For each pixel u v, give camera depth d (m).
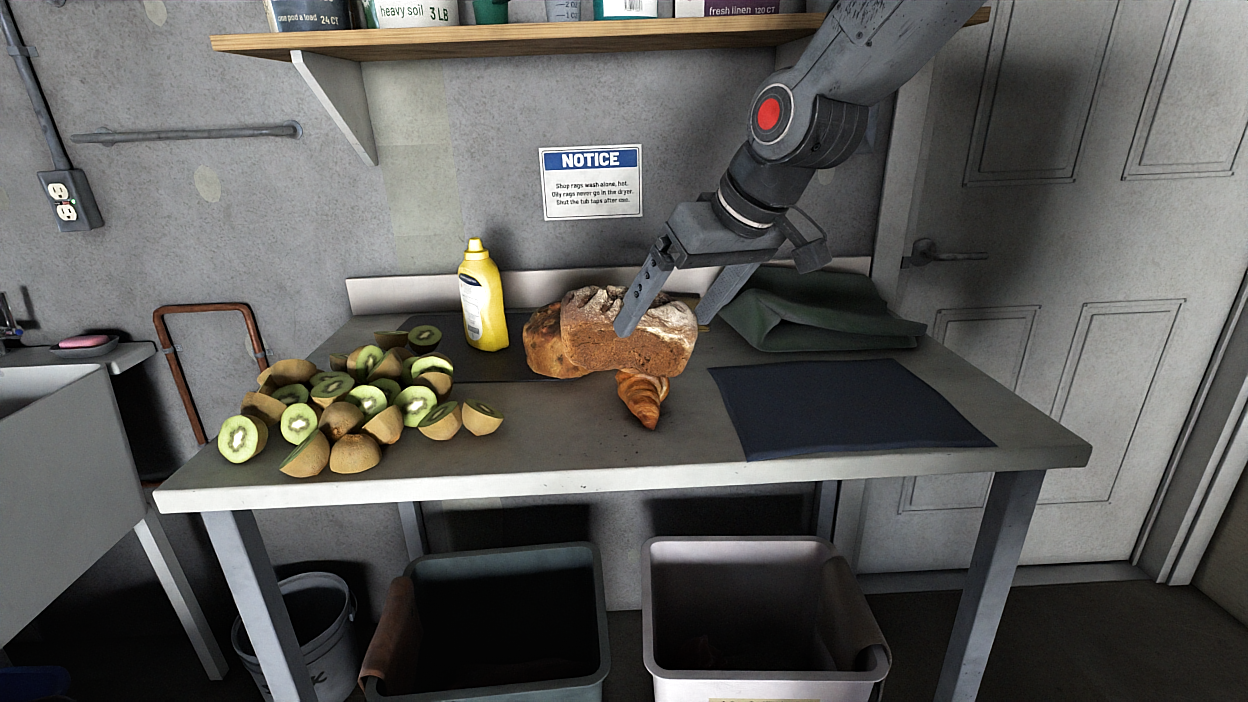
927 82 1.069
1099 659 1.396
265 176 1.110
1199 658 1.388
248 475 0.677
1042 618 1.510
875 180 1.151
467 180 1.126
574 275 1.191
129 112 1.059
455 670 1.346
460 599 1.277
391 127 1.083
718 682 0.977
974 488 1.547
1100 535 1.633
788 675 0.955
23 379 1.128
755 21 0.806
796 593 1.295
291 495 0.661
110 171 1.098
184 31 1.012
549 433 0.741
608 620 1.554
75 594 1.498
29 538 0.959
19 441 0.941
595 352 0.688
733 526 1.481
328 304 1.214
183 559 1.465
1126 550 1.658
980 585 0.803
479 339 0.988
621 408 0.795
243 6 1.000
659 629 1.338
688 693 0.993
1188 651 1.407
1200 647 1.415
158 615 1.535
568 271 1.187
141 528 1.233
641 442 0.713
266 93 1.054
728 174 0.527
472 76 1.054
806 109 0.437
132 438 1.324
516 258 1.189
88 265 1.166
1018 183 1.234
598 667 1.071
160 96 1.050
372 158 1.078
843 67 0.411
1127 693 1.315
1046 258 1.306
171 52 1.024
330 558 1.479
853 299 1.121
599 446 0.708
